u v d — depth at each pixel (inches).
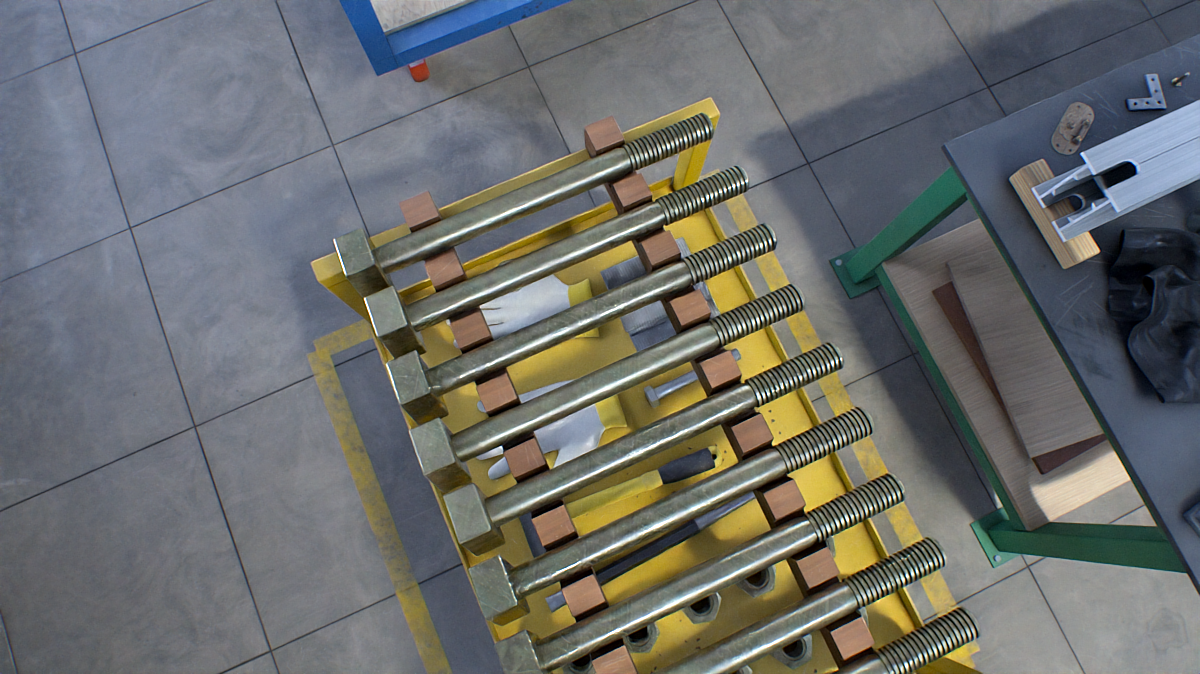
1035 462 56.71
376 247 37.93
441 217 38.13
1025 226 43.90
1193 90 45.99
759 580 44.18
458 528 31.60
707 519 44.47
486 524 31.56
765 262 67.19
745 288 48.16
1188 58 46.49
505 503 32.76
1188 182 42.72
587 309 34.70
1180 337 41.71
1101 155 38.09
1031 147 45.02
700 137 37.11
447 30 61.93
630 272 47.71
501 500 32.84
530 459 33.74
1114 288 43.03
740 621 43.90
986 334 58.14
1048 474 56.76
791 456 33.27
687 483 45.62
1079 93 45.85
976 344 58.46
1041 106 45.63
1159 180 37.83
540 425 33.89
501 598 30.97
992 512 62.37
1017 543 58.11
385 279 35.26
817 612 31.86
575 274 48.45
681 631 43.75
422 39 61.73
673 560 44.63
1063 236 41.87
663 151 36.70
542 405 33.71
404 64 63.08
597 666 31.86
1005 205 44.18
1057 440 56.32
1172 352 41.54
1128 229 42.21
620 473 45.72
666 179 48.80
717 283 48.39
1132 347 42.01
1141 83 46.06
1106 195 41.81
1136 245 42.05
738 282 48.42
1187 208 44.25
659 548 44.05
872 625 43.89
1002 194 44.33
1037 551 55.79
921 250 60.61
